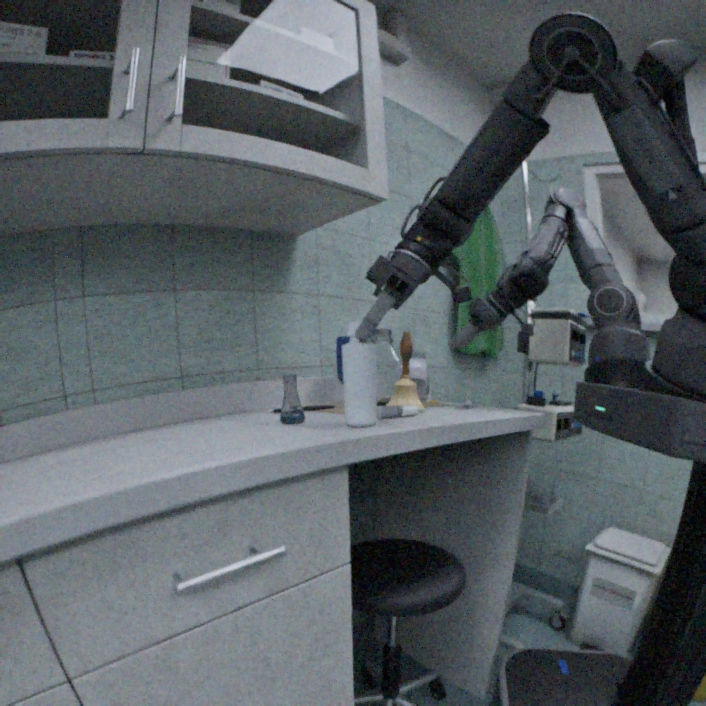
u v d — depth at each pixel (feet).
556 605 5.014
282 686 1.915
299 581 1.773
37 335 1.919
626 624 4.178
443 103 2.980
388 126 2.759
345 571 1.947
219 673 1.636
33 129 0.770
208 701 1.641
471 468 3.396
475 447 3.293
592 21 0.384
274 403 3.227
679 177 0.710
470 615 3.934
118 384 2.406
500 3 1.486
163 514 1.271
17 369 1.915
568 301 4.252
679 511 4.117
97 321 2.144
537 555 5.991
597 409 1.864
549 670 3.321
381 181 1.985
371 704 4.189
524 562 6.213
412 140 2.999
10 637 1.022
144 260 2.163
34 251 1.659
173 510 1.291
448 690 4.313
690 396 1.274
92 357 2.219
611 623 4.335
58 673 1.164
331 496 1.736
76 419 2.264
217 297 2.616
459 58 2.598
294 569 1.732
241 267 2.629
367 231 3.185
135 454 1.594
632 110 0.592
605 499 4.879
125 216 1.842
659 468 4.168
